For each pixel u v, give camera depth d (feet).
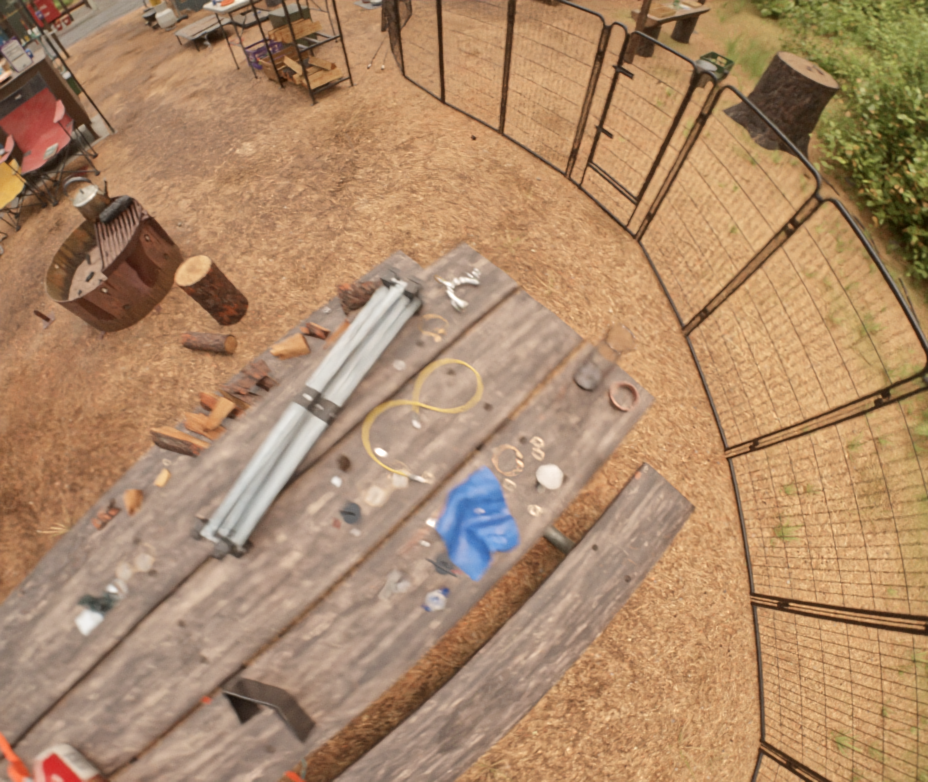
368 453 2.670
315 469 2.626
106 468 5.042
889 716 3.281
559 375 2.895
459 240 6.668
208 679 2.036
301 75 8.632
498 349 2.986
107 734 1.793
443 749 2.656
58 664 1.957
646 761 3.534
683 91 9.327
